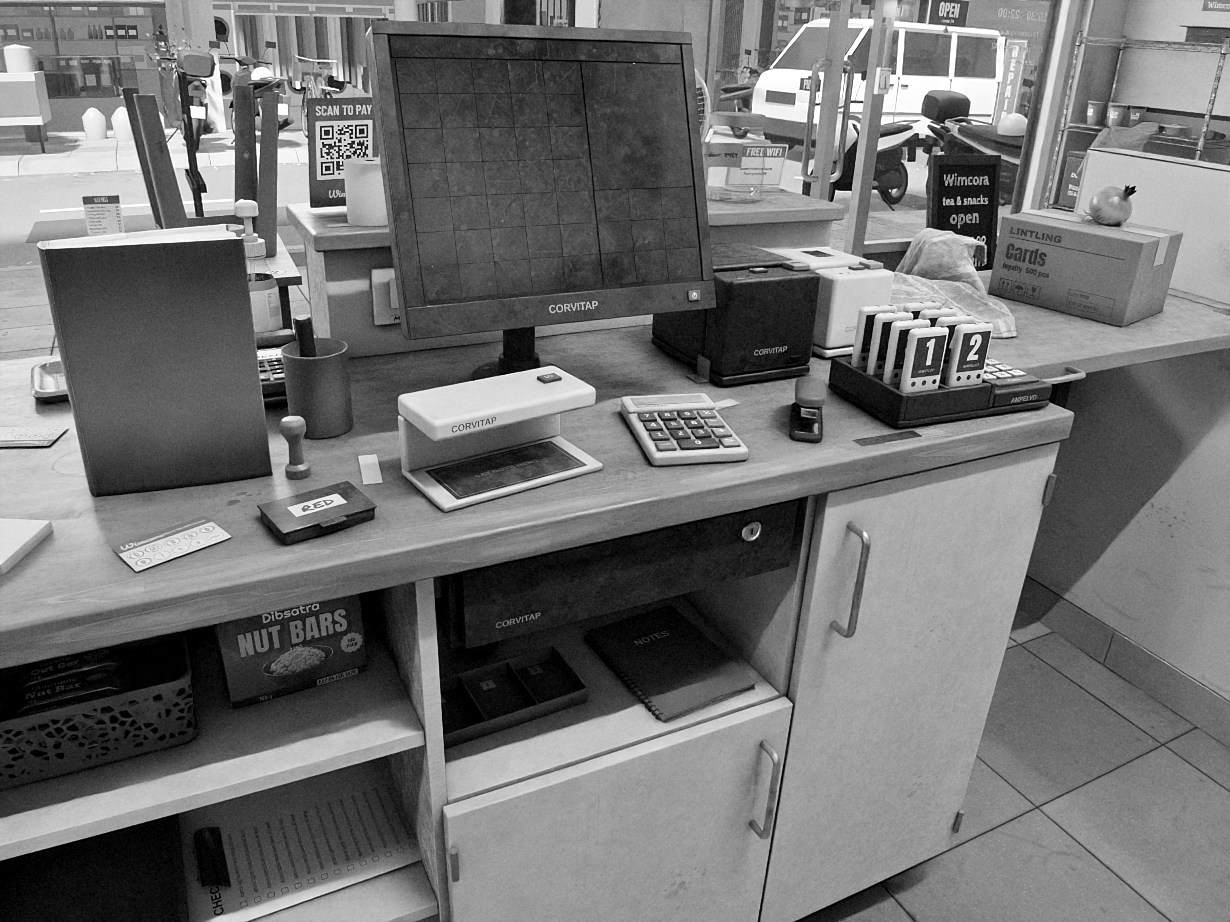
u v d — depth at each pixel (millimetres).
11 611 688
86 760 853
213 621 745
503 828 1006
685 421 1037
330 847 1101
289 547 793
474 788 996
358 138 1253
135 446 856
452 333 956
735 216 1408
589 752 1054
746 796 1184
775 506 1010
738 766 1151
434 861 1015
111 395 830
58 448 959
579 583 927
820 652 1134
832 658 1150
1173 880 1570
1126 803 1741
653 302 1056
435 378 1194
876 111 4359
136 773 859
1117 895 1541
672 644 1232
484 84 947
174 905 1009
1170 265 1620
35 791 829
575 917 1126
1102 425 2065
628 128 1023
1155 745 1895
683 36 1043
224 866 1062
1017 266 1665
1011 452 1153
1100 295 1567
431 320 945
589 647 1238
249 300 843
